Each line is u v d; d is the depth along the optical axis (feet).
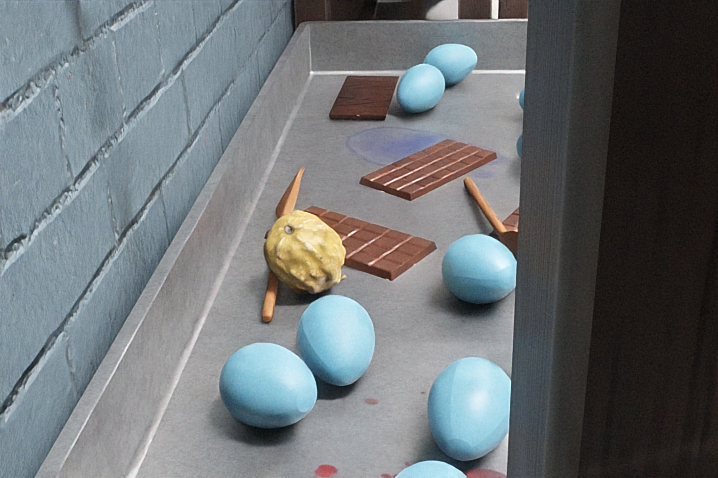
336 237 2.663
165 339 2.321
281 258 2.597
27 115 1.747
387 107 4.091
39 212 1.802
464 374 2.017
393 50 4.591
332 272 2.623
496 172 3.486
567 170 0.255
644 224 0.252
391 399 2.266
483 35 4.520
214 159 3.141
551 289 0.285
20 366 1.727
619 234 0.254
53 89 1.860
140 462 2.087
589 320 0.268
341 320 2.252
